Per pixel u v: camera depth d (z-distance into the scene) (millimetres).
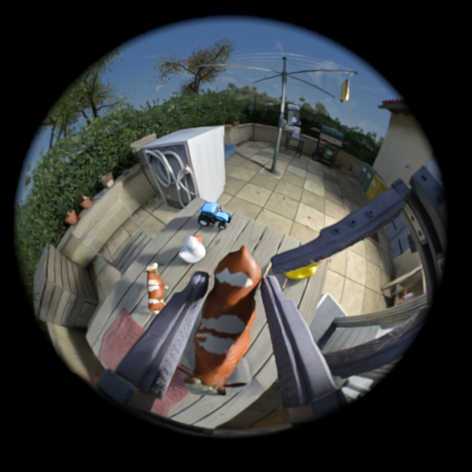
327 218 1394
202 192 1194
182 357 190
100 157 977
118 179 1193
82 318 426
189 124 1940
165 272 347
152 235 1292
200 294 76
